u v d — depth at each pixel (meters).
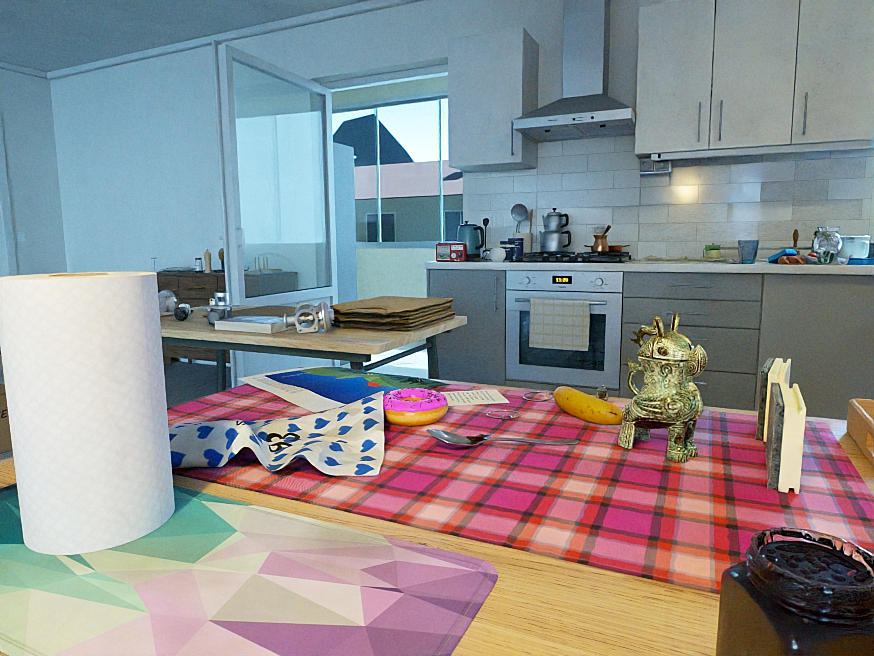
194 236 4.766
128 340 0.484
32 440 0.463
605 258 3.192
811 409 2.523
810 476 0.621
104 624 0.388
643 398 0.681
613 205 3.330
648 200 3.247
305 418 0.806
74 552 0.476
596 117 2.854
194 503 0.571
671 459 0.669
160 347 0.528
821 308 2.459
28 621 0.391
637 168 3.249
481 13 3.517
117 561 0.466
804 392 2.527
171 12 3.923
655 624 0.385
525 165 3.356
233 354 3.406
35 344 0.450
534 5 3.379
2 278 0.465
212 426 0.671
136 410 0.494
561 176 3.434
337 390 0.994
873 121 2.513
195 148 4.638
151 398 0.509
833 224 2.891
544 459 0.679
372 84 4.064
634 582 0.433
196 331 1.650
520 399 0.938
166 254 4.931
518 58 3.133
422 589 0.426
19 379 0.458
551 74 3.389
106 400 0.473
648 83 2.877
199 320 1.888
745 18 2.666
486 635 0.376
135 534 0.499
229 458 0.647
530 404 0.909
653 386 0.676
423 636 0.375
